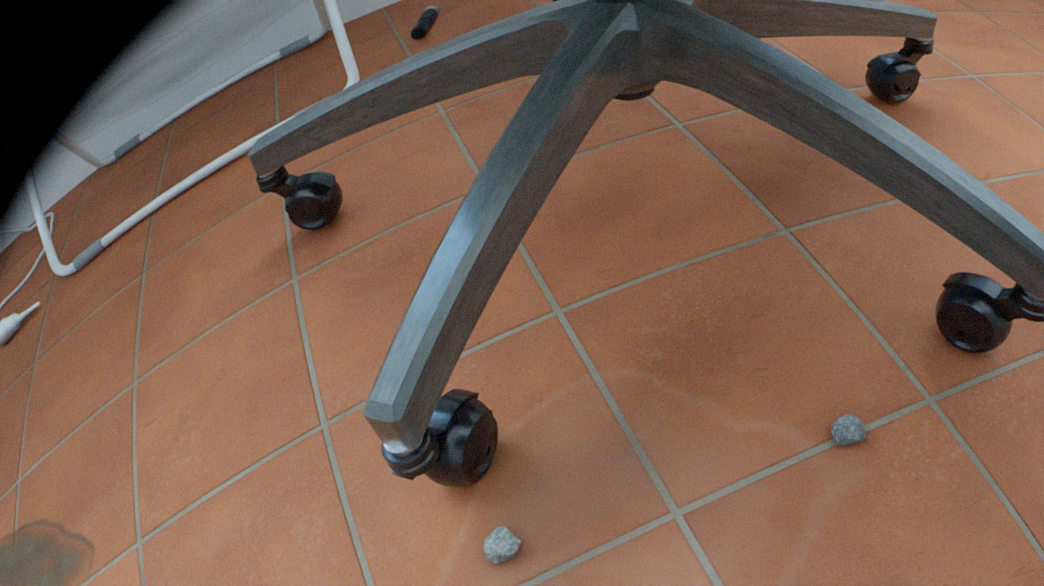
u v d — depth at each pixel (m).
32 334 0.573
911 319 0.546
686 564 0.469
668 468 0.493
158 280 0.583
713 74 0.426
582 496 0.484
